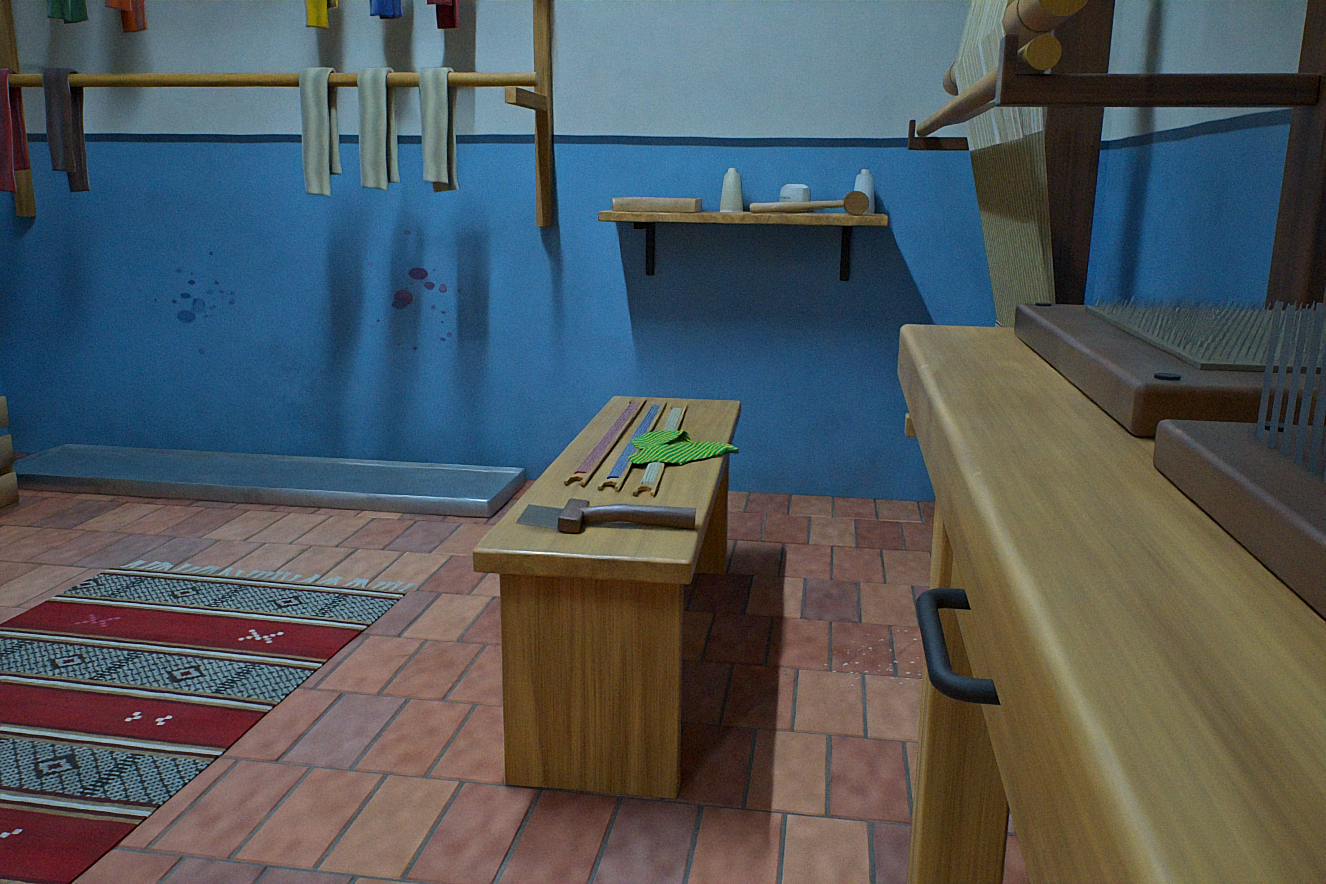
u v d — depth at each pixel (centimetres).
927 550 266.7
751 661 203.6
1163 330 55.0
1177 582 27.0
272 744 171.6
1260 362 45.1
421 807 154.9
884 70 283.6
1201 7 212.2
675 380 311.2
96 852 142.9
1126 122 263.8
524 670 156.0
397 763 166.5
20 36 318.2
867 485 309.5
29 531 272.5
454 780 162.5
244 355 330.3
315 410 330.8
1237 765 18.4
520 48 296.7
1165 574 27.5
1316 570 24.9
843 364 302.7
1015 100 105.8
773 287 300.8
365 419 328.9
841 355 302.2
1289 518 26.7
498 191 306.6
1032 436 42.6
